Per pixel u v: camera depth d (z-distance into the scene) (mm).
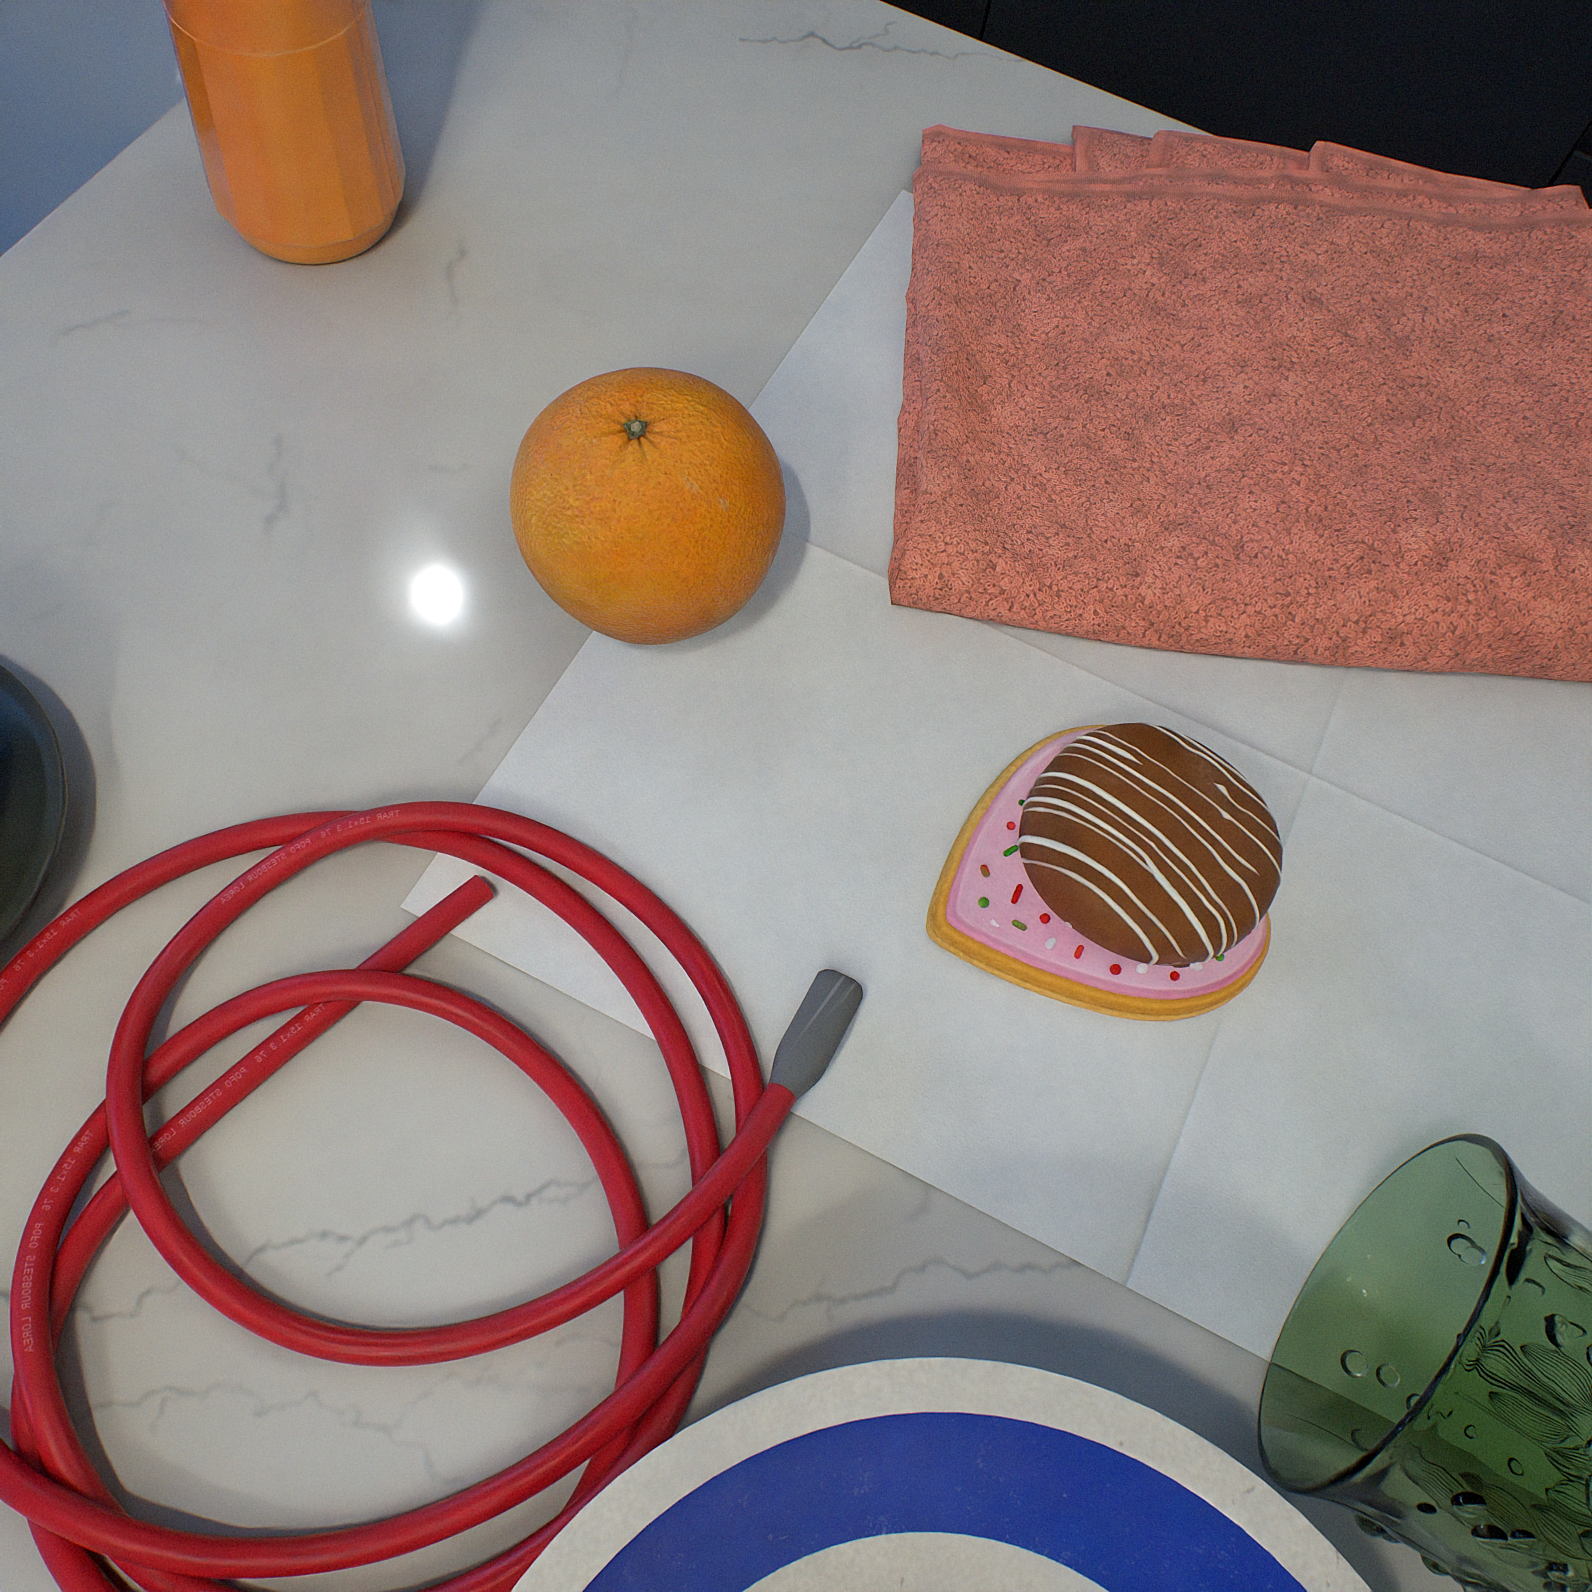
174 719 400
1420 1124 379
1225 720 433
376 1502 316
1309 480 437
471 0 558
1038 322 479
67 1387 320
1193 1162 368
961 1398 272
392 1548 306
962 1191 359
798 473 462
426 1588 301
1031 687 432
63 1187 330
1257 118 1505
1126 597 423
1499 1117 382
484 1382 329
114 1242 335
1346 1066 385
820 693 424
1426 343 472
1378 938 404
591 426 371
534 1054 357
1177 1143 370
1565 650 426
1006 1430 272
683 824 399
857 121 546
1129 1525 275
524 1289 339
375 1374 328
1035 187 512
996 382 466
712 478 370
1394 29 1376
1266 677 442
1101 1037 382
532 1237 345
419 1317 334
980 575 421
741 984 379
